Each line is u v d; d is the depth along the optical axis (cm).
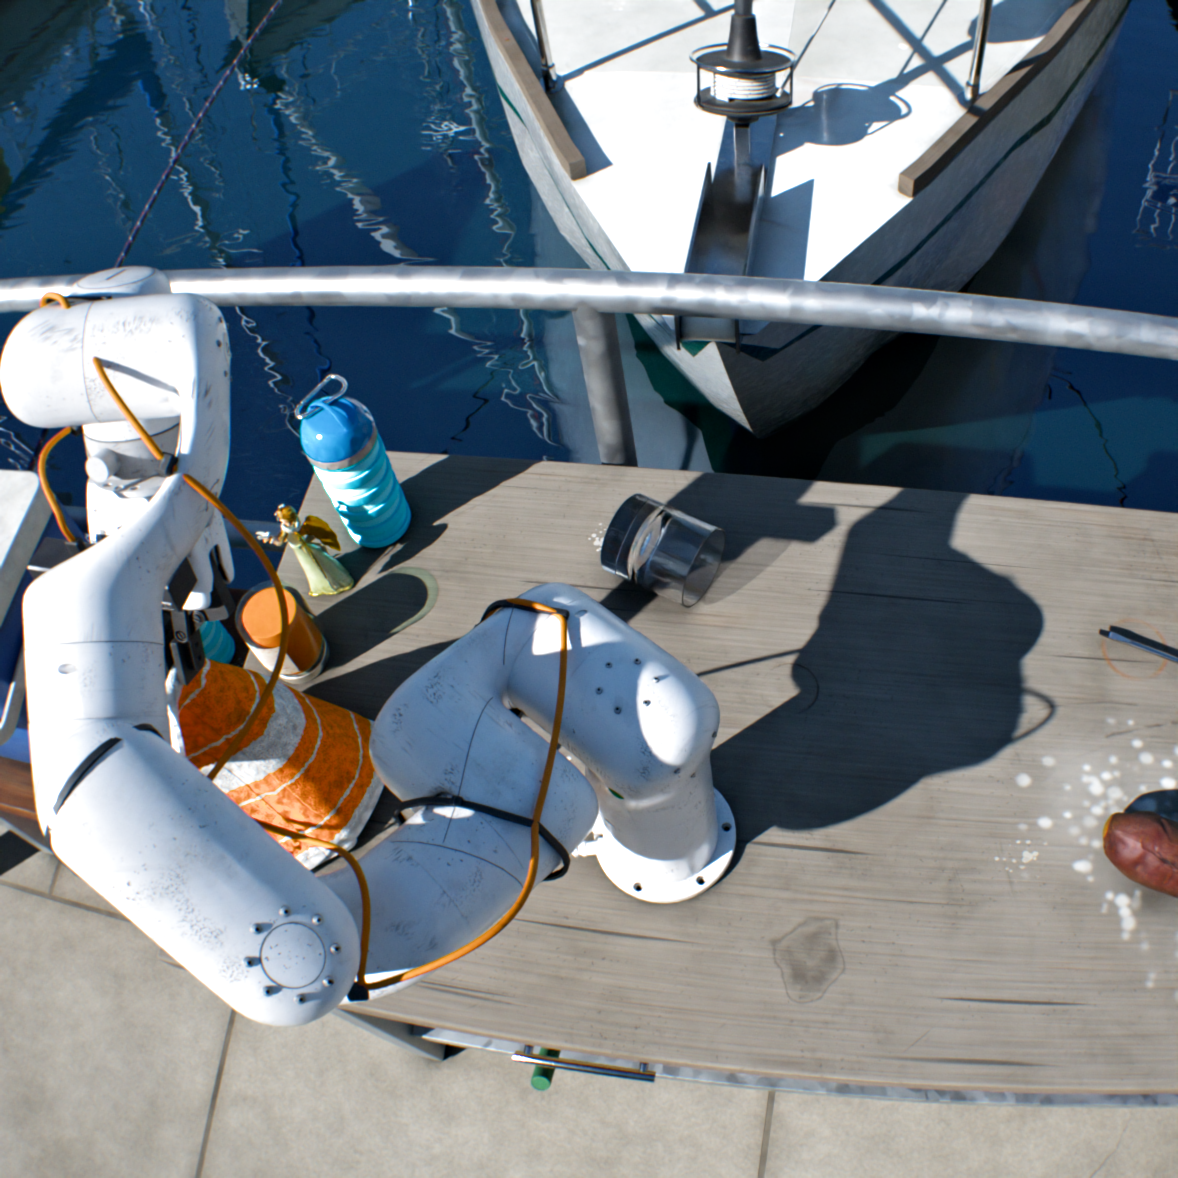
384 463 111.6
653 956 93.4
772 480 120.4
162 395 58.5
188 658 77.9
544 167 268.3
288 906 51.5
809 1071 87.2
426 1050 154.4
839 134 211.4
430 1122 158.0
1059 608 110.2
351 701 108.2
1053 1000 89.0
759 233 195.3
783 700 106.4
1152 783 99.3
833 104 217.5
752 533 116.8
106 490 68.1
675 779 73.9
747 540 116.4
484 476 122.6
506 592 114.3
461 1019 90.7
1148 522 115.3
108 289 62.0
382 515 114.7
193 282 107.9
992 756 102.0
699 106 192.4
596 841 96.2
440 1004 91.5
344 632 112.6
